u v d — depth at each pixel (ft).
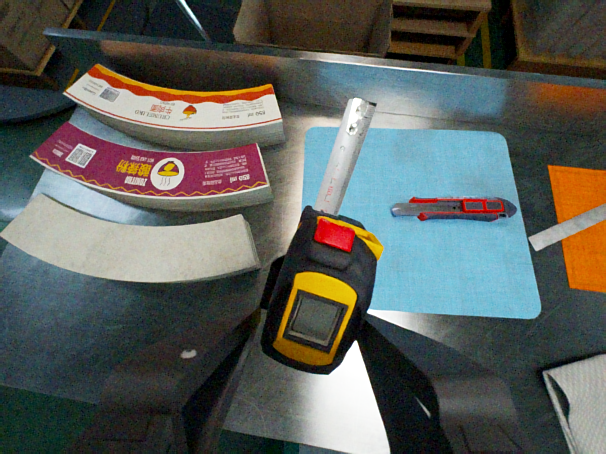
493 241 1.359
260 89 1.456
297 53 1.361
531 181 1.468
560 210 1.410
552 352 1.207
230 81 1.574
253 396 1.179
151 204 1.401
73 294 1.334
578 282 1.295
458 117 1.572
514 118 1.513
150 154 1.348
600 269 1.311
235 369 0.338
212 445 0.276
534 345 1.217
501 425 0.192
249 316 0.384
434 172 1.487
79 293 1.335
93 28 5.246
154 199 1.296
